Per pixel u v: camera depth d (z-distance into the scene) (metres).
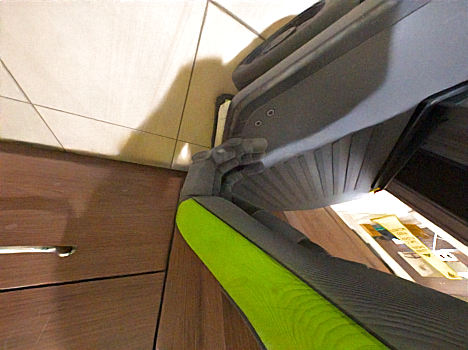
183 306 0.204
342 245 0.466
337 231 0.519
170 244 0.279
